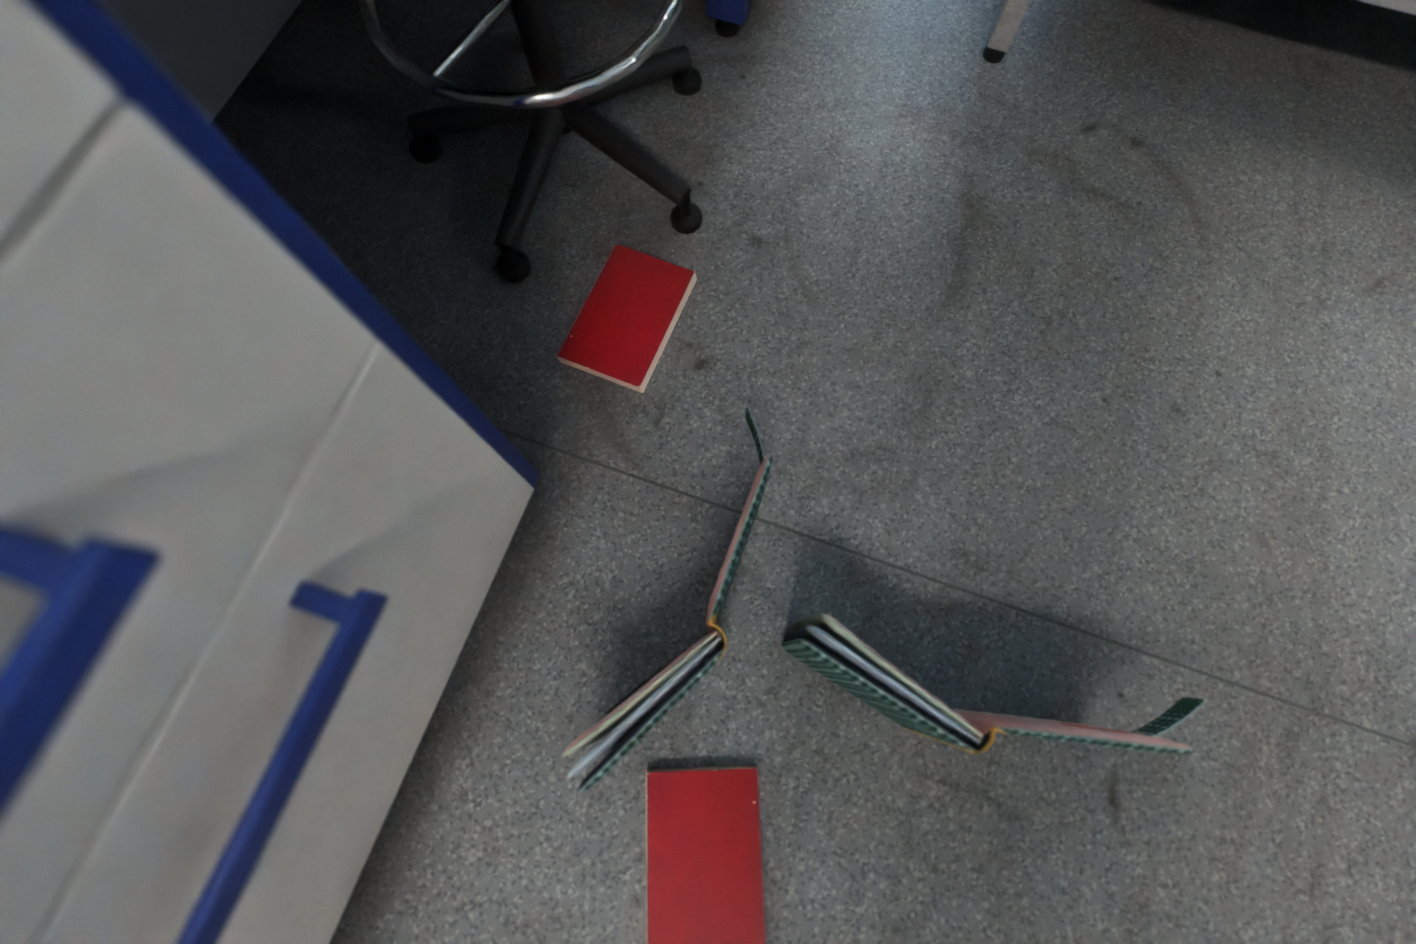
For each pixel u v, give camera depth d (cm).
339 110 91.2
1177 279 83.2
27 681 17.7
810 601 70.7
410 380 37.1
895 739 66.5
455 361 79.4
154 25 64.4
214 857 34.0
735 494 74.4
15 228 17.8
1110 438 76.6
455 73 93.3
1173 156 89.2
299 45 94.8
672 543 72.6
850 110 91.5
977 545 72.6
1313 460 75.8
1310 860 63.3
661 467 75.3
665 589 71.0
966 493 74.5
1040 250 84.5
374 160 88.6
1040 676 68.4
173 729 28.5
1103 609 70.5
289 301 27.0
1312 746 66.4
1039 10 97.4
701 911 60.4
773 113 91.3
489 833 63.8
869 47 95.1
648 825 62.6
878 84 92.9
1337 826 64.2
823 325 81.0
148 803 28.5
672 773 64.0
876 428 76.9
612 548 72.4
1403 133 90.6
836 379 78.8
